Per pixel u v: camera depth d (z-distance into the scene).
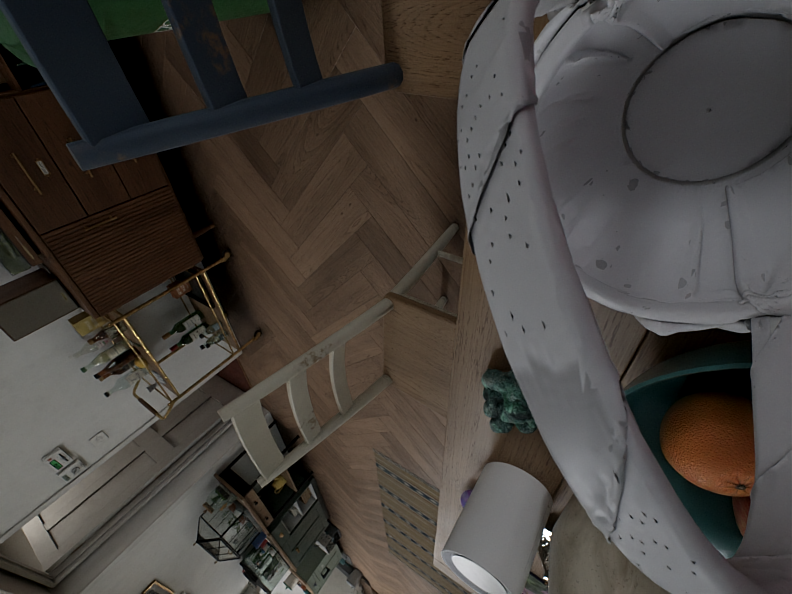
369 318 0.933
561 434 0.057
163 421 3.902
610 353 0.357
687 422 0.278
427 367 1.054
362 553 5.507
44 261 1.711
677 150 0.233
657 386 0.314
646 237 0.238
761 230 0.200
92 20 0.365
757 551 0.095
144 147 0.411
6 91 1.380
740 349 0.232
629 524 0.058
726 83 0.205
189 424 3.822
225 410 0.741
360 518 4.366
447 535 0.894
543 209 0.053
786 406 0.134
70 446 2.407
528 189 0.054
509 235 0.056
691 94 0.215
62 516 3.198
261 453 0.928
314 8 1.116
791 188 0.197
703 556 0.056
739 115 0.209
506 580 0.460
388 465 2.880
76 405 2.350
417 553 3.818
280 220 1.843
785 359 0.148
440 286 1.476
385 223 1.451
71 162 1.546
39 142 1.446
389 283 1.643
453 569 0.542
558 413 0.056
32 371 2.094
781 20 0.185
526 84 0.058
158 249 1.962
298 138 1.457
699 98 0.214
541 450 0.502
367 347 2.062
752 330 0.171
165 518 3.291
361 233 1.562
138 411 2.717
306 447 1.034
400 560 4.405
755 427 0.135
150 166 1.793
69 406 2.318
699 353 0.252
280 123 1.466
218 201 2.079
